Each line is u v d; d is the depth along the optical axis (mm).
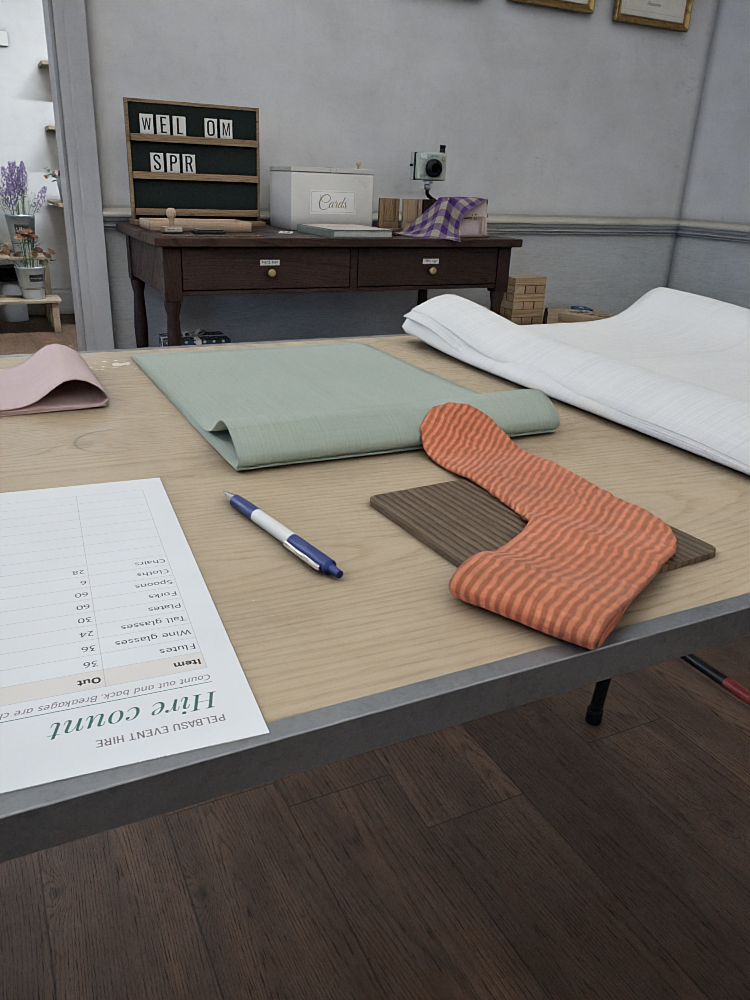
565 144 3270
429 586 429
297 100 2733
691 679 1669
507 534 487
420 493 545
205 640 369
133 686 334
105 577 422
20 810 268
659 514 537
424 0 2802
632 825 1279
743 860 1221
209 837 1222
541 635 387
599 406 746
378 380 844
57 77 2397
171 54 2511
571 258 3494
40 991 984
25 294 4792
